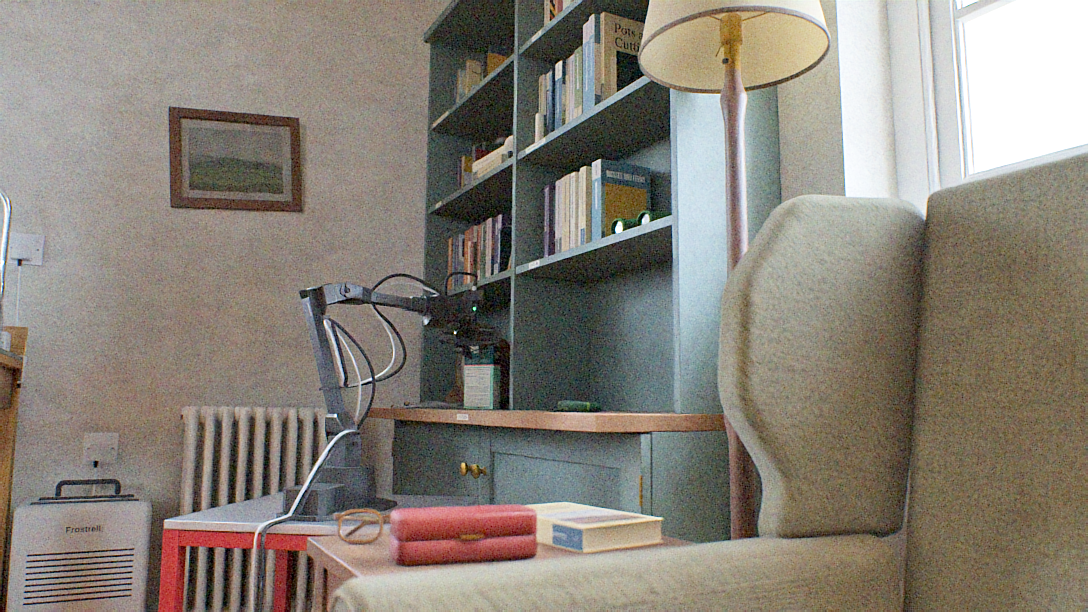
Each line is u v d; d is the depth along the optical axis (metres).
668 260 1.714
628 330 1.851
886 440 0.964
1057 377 0.822
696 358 1.339
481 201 2.347
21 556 1.802
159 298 2.245
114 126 2.235
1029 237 0.888
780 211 0.968
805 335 0.936
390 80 2.664
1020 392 0.854
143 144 2.267
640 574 0.750
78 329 2.137
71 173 2.169
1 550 1.934
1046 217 0.873
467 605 0.656
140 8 2.302
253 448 2.214
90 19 2.233
